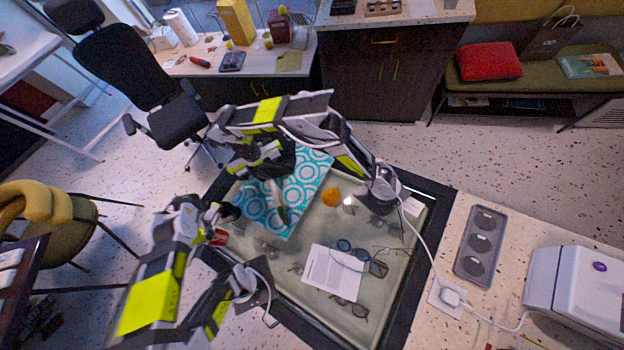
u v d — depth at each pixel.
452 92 1.407
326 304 0.704
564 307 0.423
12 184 1.267
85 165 2.343
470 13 0.991
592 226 1.280
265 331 1.359
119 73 1.485
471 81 1.343
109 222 1.953
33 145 2.581
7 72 1.580
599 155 1.437
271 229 0.725
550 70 1.272
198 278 1.583
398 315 0.561
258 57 1.692
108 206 2.036
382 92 1.513
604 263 0.433
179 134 1.568
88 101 2.763
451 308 0.539
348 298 0.598
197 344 0.329
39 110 2.732
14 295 0.950
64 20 1.197
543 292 0.479
